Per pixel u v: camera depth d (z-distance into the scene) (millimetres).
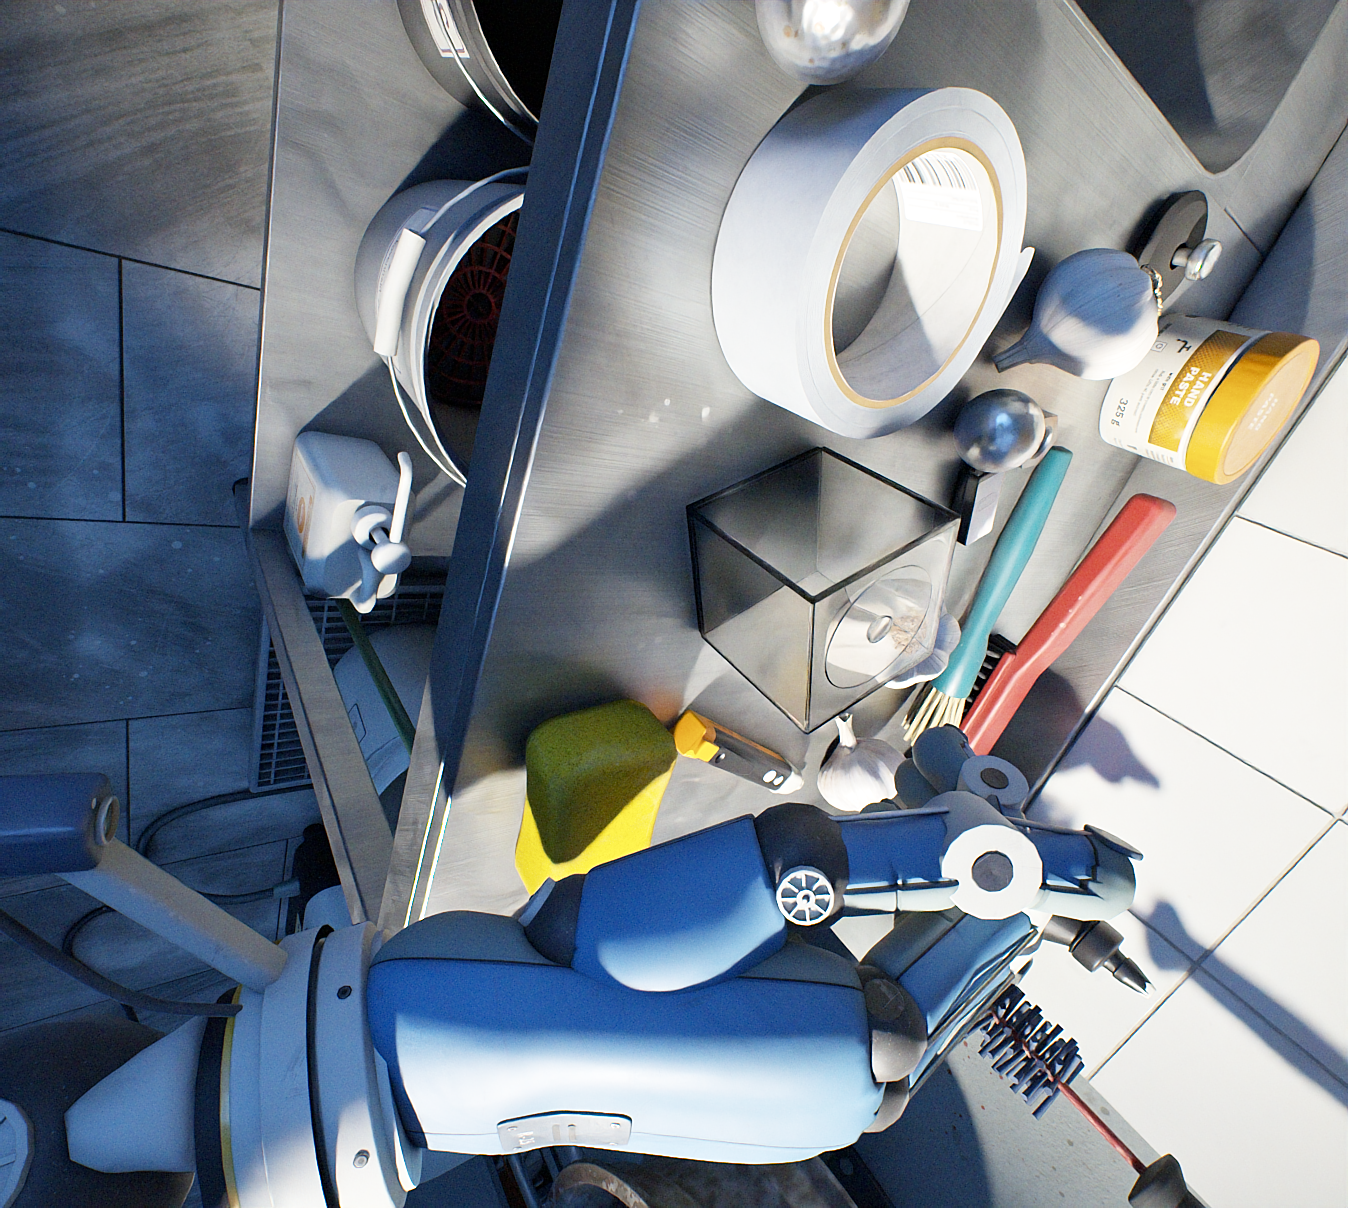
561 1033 192
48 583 929
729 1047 189
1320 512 455
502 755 306
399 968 206
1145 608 525
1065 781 580
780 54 194
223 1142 182
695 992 196
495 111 596
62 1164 176
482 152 802
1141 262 373
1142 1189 429
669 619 321
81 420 859
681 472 279
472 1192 2121
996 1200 638
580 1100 198
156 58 738
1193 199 367
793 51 189
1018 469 432
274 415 822
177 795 1192
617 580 290
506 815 329
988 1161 643
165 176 789
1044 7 260
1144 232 370
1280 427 437
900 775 317
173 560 999
